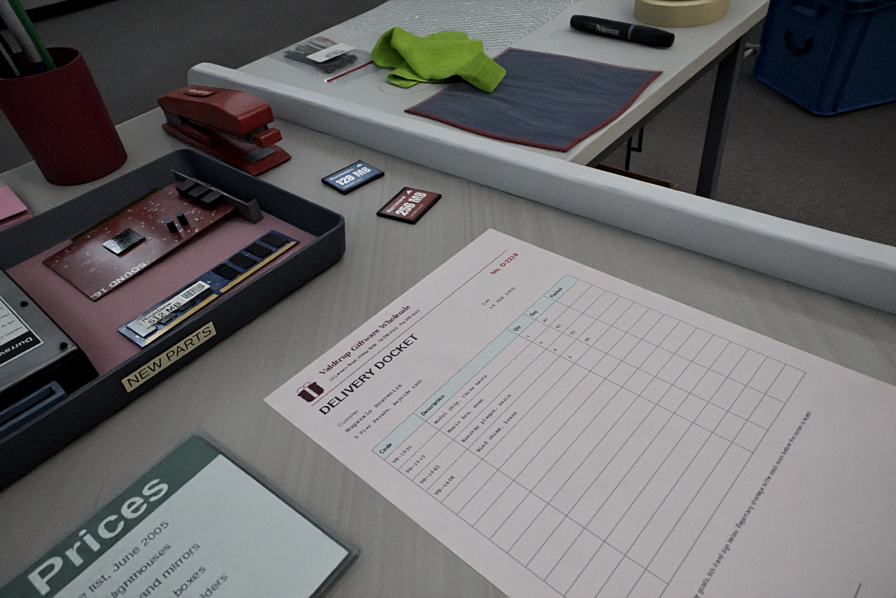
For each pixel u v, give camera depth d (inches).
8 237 19.51
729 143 76.15
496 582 10.90
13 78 21.46
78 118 22.87
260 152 23.62
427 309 16.43
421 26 33.16
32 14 150.86
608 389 13.78
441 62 28.12
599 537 11.30
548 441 12.93
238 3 148.23
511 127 23.53
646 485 11.96
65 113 22.53
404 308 16.56
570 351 14.74
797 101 80.80
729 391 13.39
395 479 12.66
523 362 14.64
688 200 16.77
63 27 146.85
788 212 64.65
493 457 12.79
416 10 35.52
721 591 10.40
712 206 16.45
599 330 15.16
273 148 23.81
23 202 23.45
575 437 12.93
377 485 12.60
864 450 12.05
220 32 132.77
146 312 17.10
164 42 131.63
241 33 130.71
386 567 11.35
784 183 68.58
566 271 16.96
